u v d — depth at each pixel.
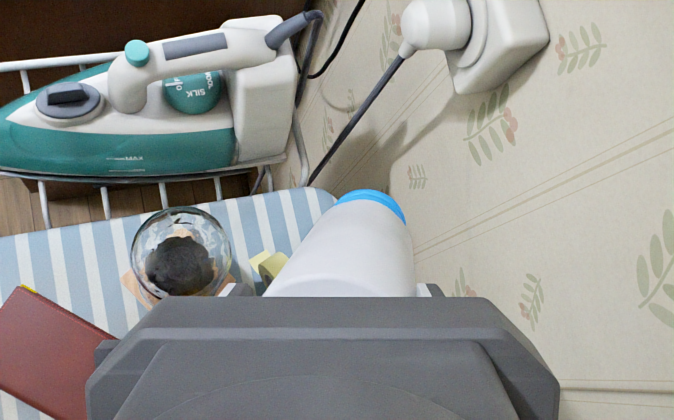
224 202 0.567
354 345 0.156
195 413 0.096
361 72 0.721
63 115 0.476
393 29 0.622
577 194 0.405
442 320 0.165
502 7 0.397
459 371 0.143
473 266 0.551
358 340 0.159
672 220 0.337
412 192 0.645
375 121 0.707
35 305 0.495
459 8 0.415
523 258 0.476
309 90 0.927
